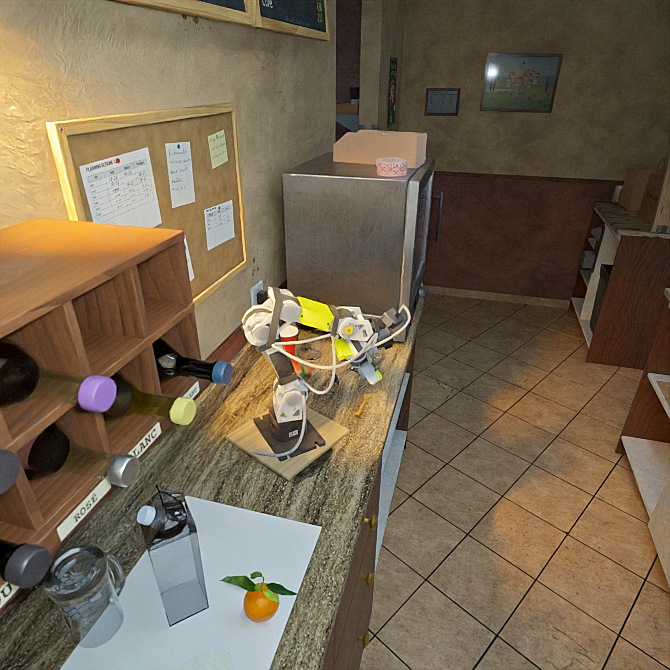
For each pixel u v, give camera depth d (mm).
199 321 1270
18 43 685
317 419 1328
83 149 802
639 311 3114
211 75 1171
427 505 2240
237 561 953
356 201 1515
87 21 796
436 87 3642
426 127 3784
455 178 3894
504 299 4230
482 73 3524
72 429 587
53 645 812
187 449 1236
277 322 1072
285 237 1636
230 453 1224
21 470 475
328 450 1235
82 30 788
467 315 4003
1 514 506
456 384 3113
